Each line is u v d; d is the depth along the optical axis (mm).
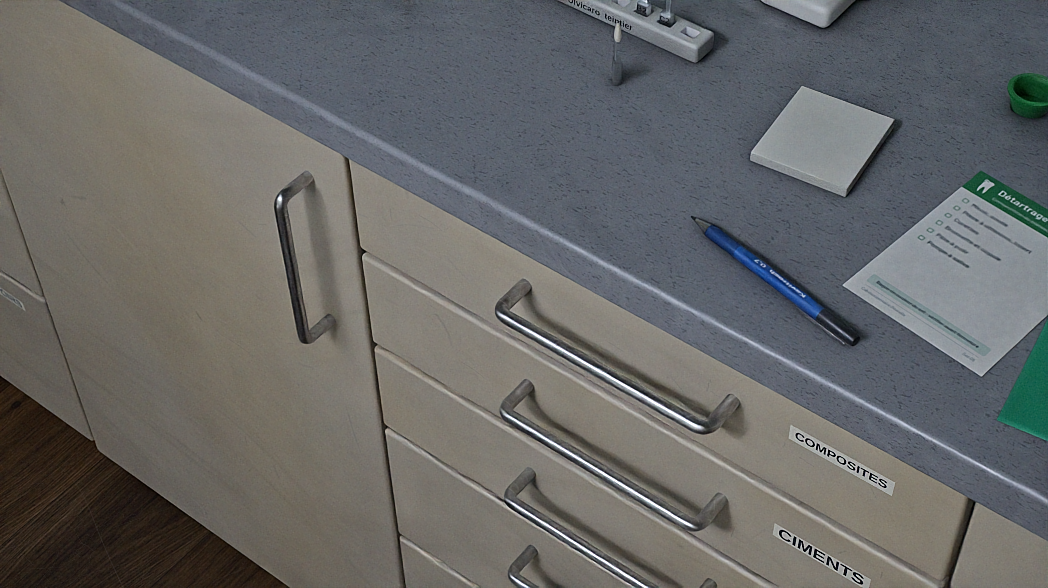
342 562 1657
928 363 976
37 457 2071
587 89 1153
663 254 1042
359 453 1471
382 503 1506
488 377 1240
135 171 1412
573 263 1058
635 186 1085
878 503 1025
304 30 1204
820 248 1043
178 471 1802
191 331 1545
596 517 1266
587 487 1246
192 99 1270
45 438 2092
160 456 1810
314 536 1663
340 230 1248
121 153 1409
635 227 1059
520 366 1201
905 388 964
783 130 1108
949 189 1077
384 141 1120
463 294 1190
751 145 1110
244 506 1738
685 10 1212
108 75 1336
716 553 1191
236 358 1517
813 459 1041
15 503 2023
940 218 1058
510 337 1192
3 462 2067
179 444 1749
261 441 1599
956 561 1043
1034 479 917
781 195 1076
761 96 1144
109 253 1557
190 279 1475
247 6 1225
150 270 1520
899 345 986
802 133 1105
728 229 1056
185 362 1600
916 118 1126
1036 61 1165
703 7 1214
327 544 1653
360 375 1375
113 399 1795
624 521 1242
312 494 1599
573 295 1101
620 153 1107
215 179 1327
